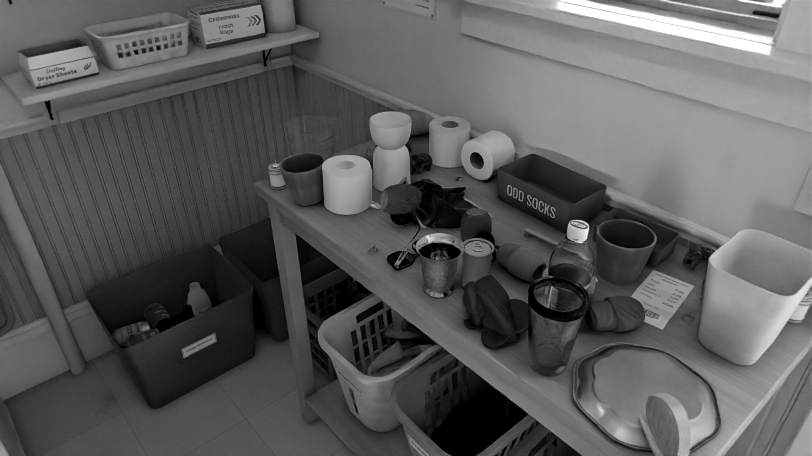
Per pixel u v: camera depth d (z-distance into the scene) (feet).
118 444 6.305
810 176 3.397
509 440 4.680
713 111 3.762
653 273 3.894
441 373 6.511
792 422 4.113
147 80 6.453
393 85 6.150
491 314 3.366
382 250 4.146
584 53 4.247
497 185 4.897
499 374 3.285
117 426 6.498
